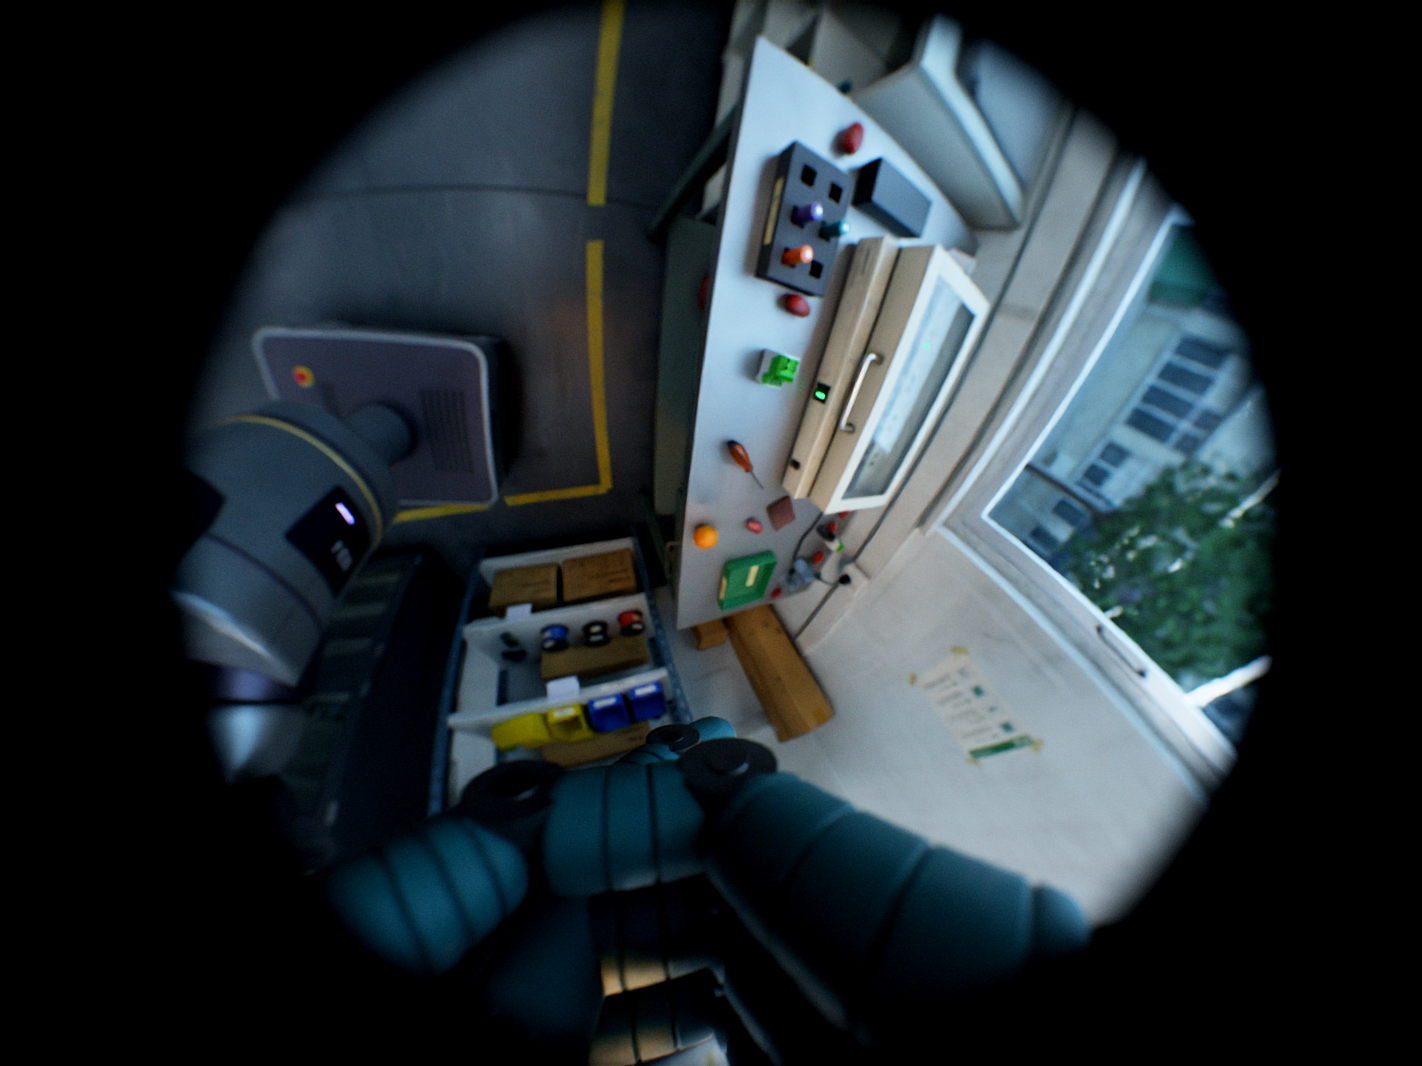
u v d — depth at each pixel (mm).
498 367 616
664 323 724
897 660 711
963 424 459
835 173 187
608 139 401
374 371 386
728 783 50
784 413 450
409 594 775
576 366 834
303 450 200
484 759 784
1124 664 254
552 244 549
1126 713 216
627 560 1327
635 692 843
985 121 125
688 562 625
